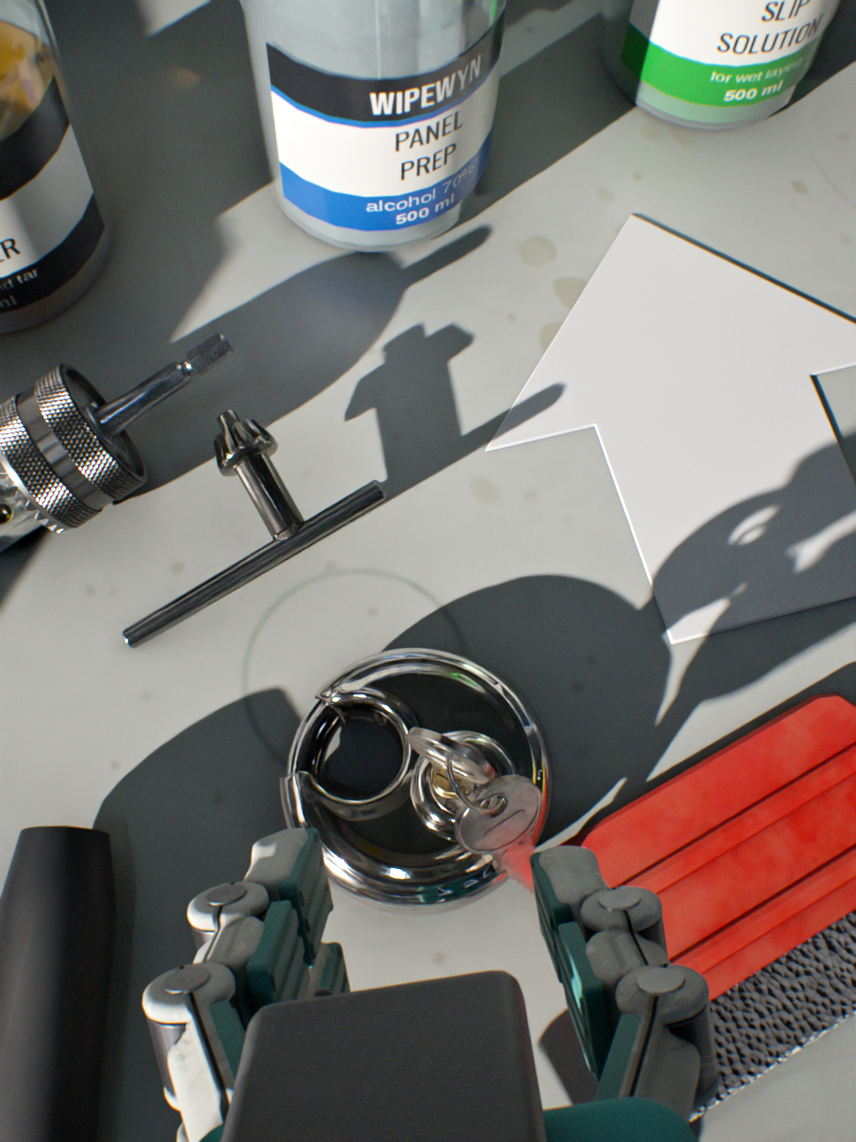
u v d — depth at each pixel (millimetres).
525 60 424
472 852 303
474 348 385
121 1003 319
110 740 341
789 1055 312
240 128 411
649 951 223
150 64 418
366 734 344
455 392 380
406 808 318
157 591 356
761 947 320
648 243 399
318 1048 136
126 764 339
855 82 425
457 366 383
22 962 295
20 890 302
